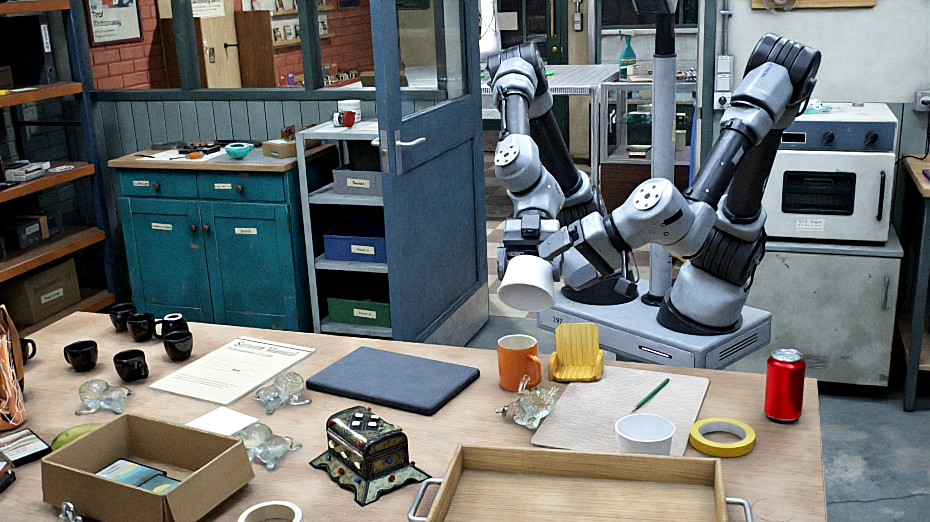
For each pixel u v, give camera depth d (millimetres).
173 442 1561
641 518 1361
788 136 3286
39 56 4222
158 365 2011
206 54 6031
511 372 1798
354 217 4484
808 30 3598
